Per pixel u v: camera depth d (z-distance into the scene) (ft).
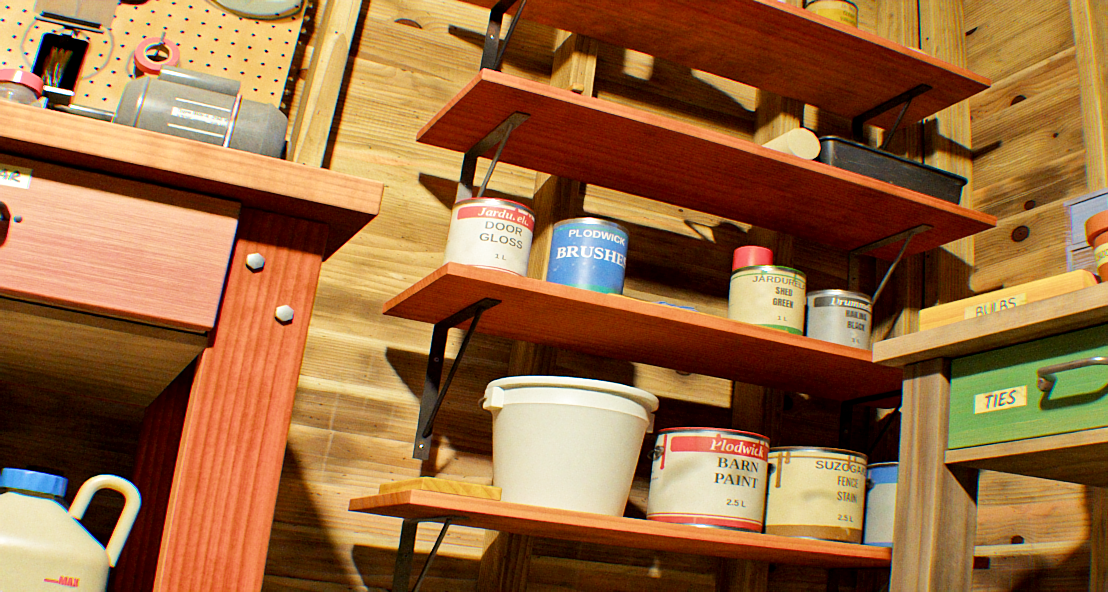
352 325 5.856
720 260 6.869
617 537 5.263
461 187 5.922
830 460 5.492
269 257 3.542
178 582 3.189
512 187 6.410
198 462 3.301
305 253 3.592
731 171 5.880
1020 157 6.942
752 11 6.014
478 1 6.192
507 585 5.513
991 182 7.150
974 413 4.028
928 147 7.319
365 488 5.678
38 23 5.136
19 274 3.154
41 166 3.251
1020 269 6.729
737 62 6.603
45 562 3.125
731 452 5.209
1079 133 6.511
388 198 6.091
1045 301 3.677
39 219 3.214
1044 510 6.070
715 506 5.123
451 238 5.175
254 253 3.525
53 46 4.248
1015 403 3.856
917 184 6.103
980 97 7.406
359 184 3.538
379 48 6.298
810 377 6.063
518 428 5.049
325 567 5.489
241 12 5.580
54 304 3.237
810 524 5.394
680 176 6.015
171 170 3.307
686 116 7.025
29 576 3.094
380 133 6.175
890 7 7.791
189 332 3.416
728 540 5.044
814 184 5.931
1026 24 7.134
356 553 5.563
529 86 5.202
